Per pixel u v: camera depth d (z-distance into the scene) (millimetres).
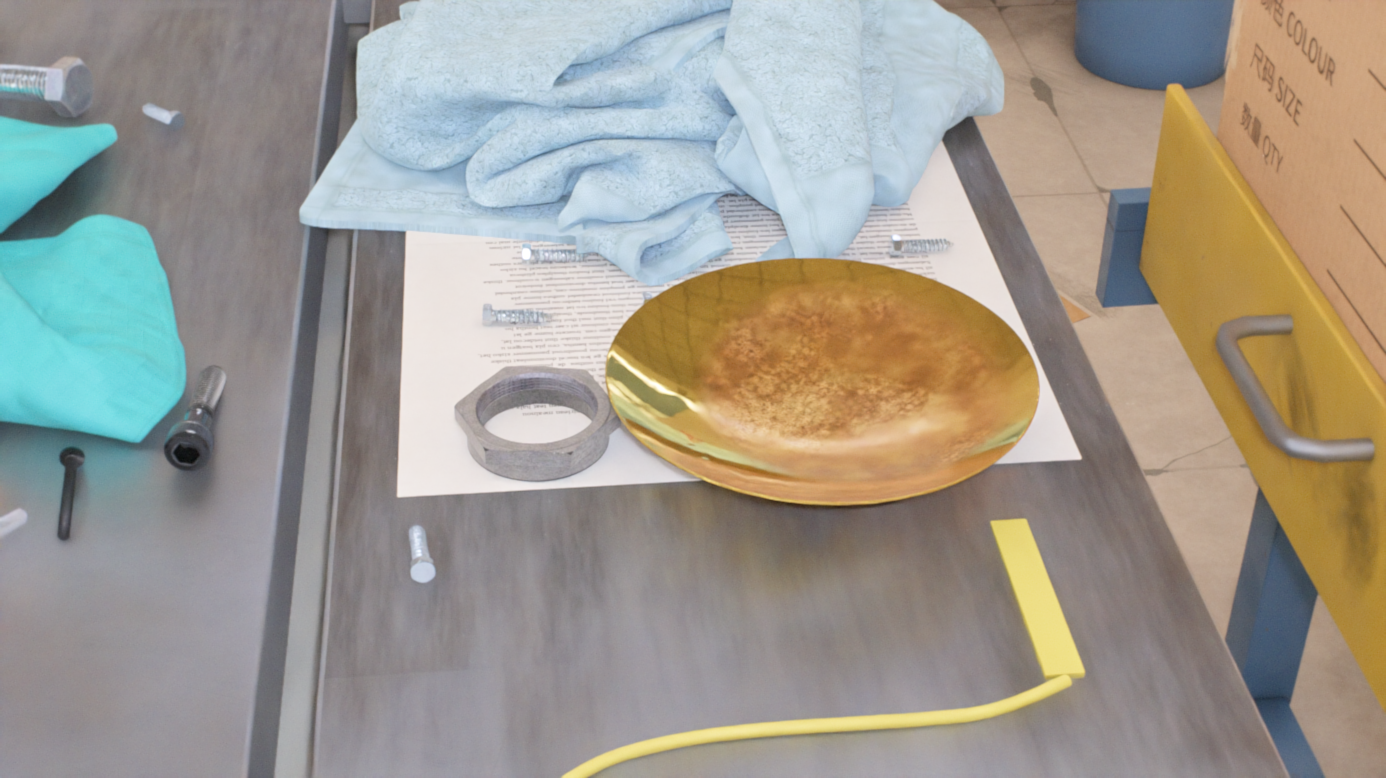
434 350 739
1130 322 2167
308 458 785
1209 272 1039
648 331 714
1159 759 570
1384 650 849
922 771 566
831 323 735
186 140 878
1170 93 1084
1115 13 2599
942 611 623
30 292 750
